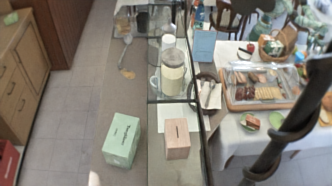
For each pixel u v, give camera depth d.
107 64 1.491
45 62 2.434
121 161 1.000
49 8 2.098
